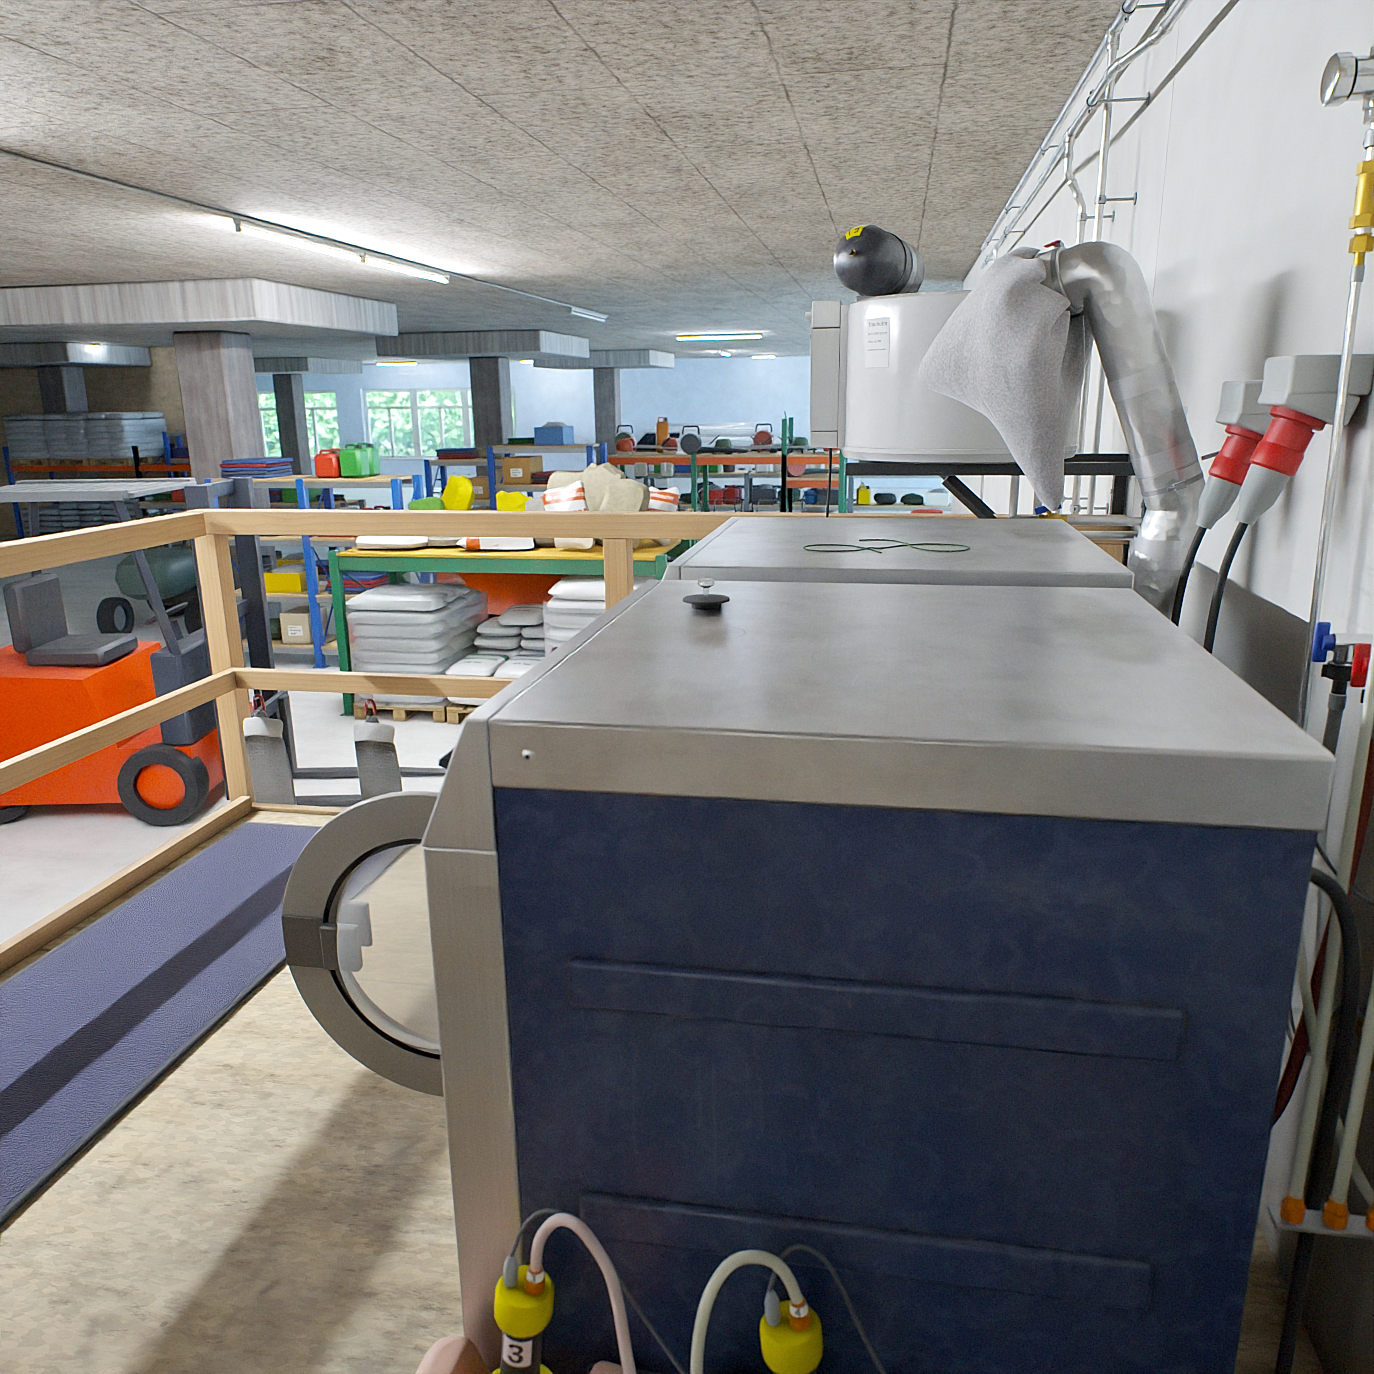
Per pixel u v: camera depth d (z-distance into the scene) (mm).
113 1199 1775
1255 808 791
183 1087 2064
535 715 898
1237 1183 877
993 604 1342
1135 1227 905
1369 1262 1317
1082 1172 901
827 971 896
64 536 2674
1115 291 1742
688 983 914
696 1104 954
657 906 909
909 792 837
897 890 865
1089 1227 913
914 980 883
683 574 1687
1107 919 839
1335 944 925
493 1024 972
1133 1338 934
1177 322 2386
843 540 1949
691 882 897
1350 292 1355
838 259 2536
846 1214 955
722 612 1315
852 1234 951
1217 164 2125
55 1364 1472
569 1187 1004
